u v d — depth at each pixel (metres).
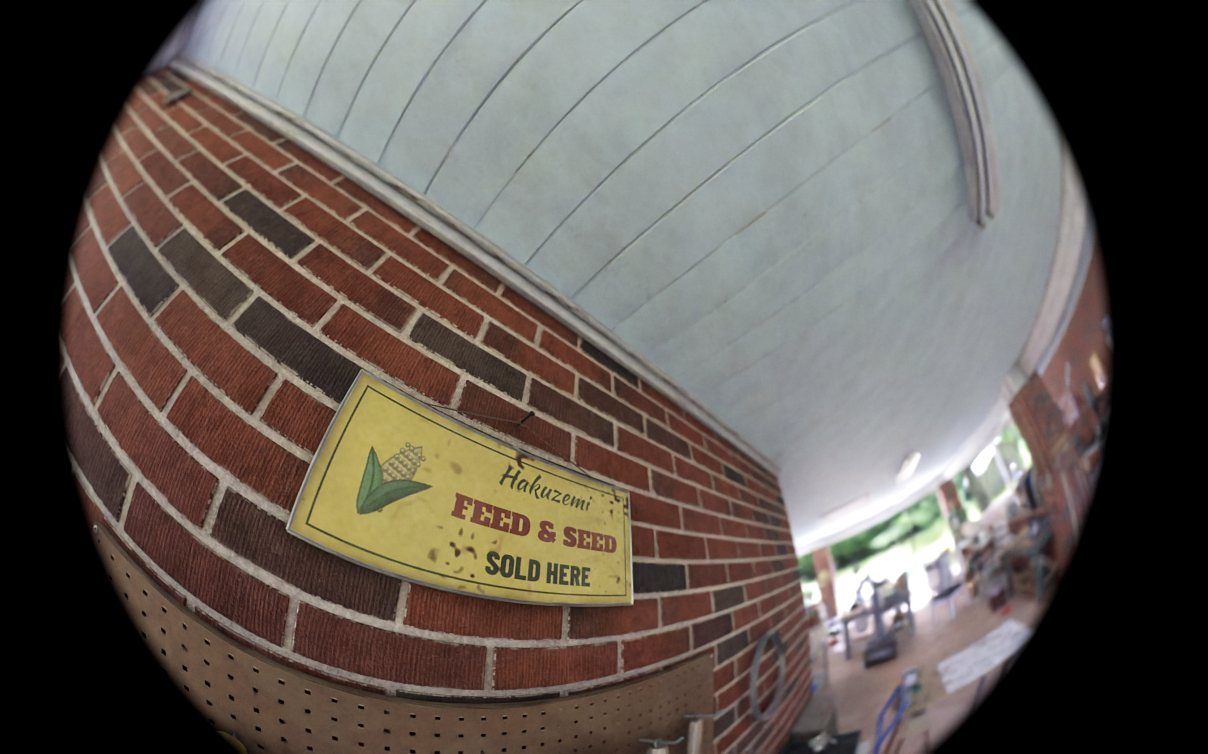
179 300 0.119
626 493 0.497
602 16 0.278
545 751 0.131
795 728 0.290
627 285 0.666
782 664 0.465
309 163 0.347
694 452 0.811
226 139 0.179
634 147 0.455
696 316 0.720
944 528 8.405
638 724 0.206
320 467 0.205
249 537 0.119
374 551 0.201
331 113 0.338
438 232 0.519
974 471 4.004
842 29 0.183
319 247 0.321
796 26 0.221
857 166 0.395
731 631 0.475
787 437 1.169
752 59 0.303
